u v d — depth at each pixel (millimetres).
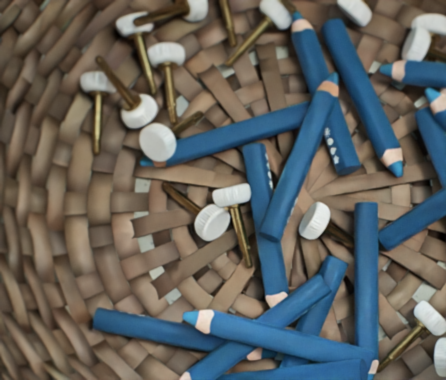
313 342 652
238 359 663
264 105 730
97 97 720
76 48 723
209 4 746
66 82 724
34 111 739
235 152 717
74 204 721
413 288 699
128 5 731
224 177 714
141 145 695
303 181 682
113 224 716
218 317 643
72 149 729
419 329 680
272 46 736
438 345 670
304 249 698
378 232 690
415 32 702
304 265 705
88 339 698
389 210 704
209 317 642
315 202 706
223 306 696
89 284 709
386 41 739
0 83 687
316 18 741
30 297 683
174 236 712
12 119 698
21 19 684
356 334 677
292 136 715
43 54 708
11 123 698
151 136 687
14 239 687
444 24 714
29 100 707
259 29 724
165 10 718
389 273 704
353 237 694
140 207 719
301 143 682
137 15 713
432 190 713
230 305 696
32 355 651
